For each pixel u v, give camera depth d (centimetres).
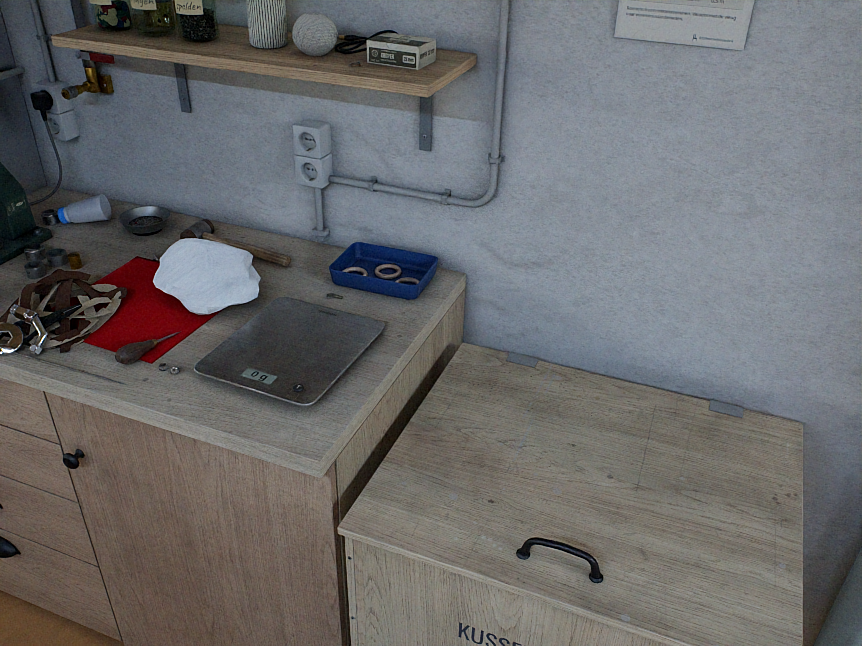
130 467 142.5
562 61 138.0
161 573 157.5
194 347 141.7
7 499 166.7
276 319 146.2
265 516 134.2
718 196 139.5
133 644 178.7
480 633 121.2
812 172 131.5
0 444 156.2
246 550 141.7
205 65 138.2
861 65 121.1
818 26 120.7
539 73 140.6
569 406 146.0
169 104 175.6
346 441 124.9
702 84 131.2
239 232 182.1
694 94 132.5
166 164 184.7
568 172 147.9
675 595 110.2
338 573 135.3
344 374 135.6
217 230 182.8
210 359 134.8
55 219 183.3
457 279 165.1
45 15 176.3
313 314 148.0
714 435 139.8
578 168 146.8
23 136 193.4
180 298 149.6
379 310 153.9
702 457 134.8
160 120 178.8
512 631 118.0
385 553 120.2
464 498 125.4
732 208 139.6
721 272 146.3
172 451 135.0
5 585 189.1
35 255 167.4
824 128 127.5
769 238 139.8
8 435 153.3
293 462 119.2
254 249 170.0
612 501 125.5
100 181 195.7
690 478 130.3
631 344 161.3
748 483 129.6
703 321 152.7
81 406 138.7
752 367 153.6
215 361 134.3
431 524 120.5
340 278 159.9
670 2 126.3
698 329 153.9
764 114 129.9
